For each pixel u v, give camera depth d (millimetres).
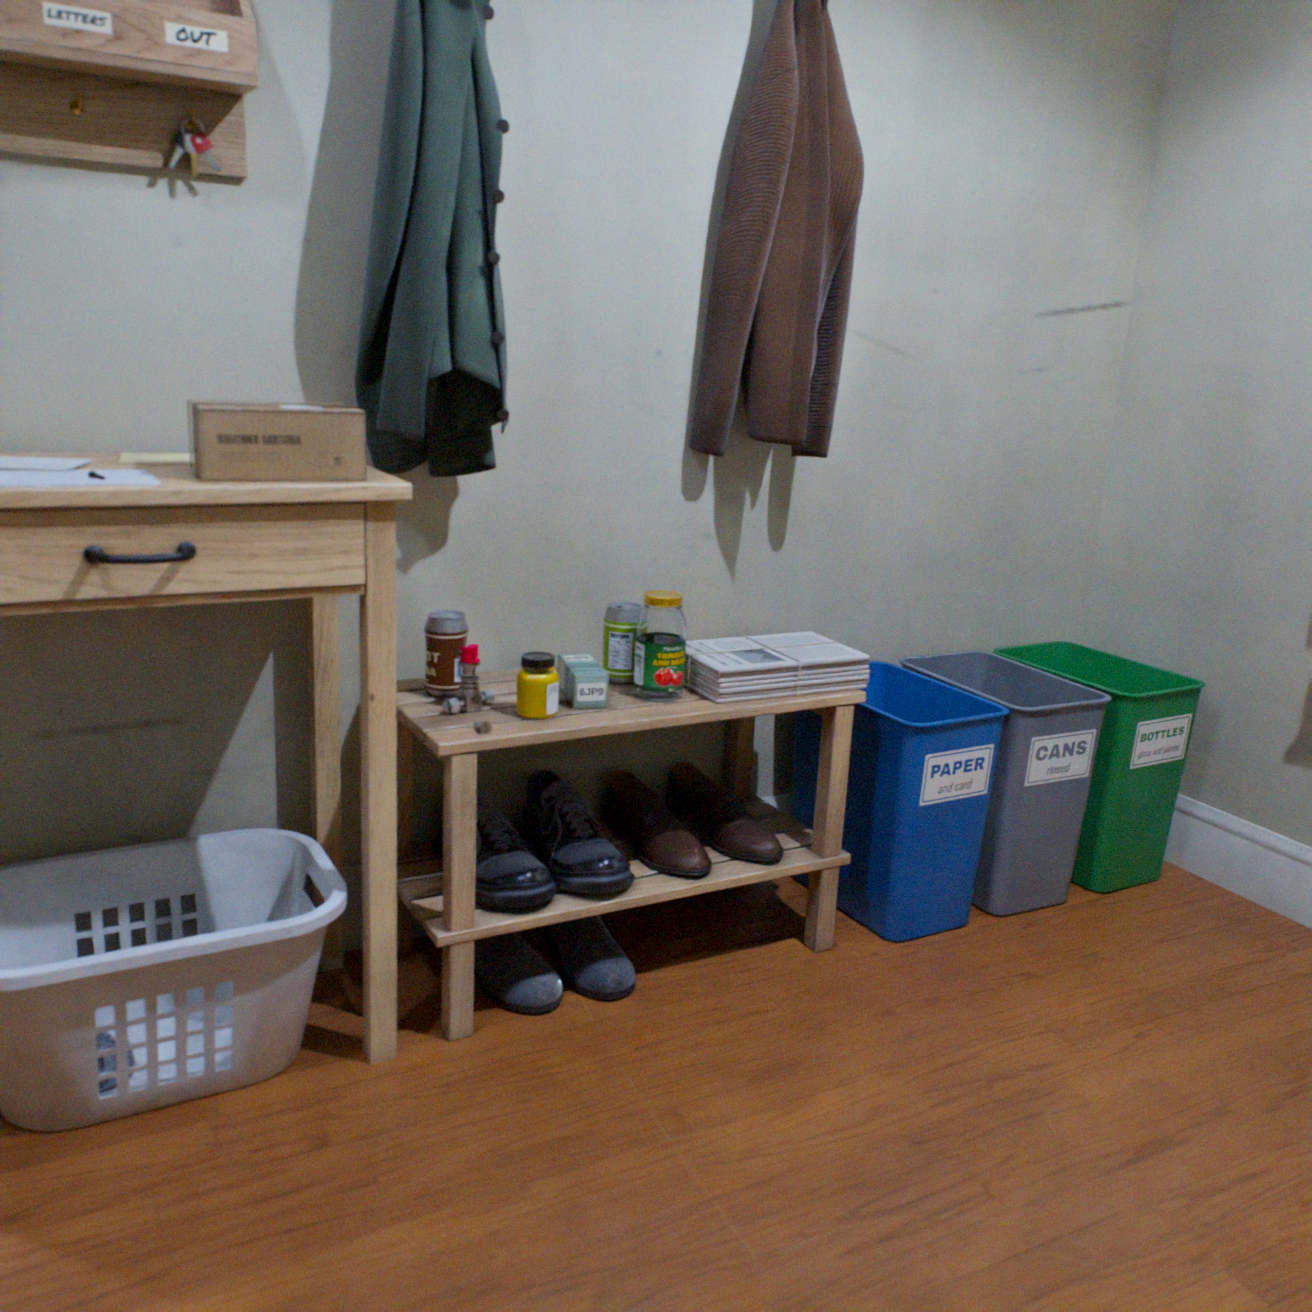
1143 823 2364
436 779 2038
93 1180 1479
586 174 1909
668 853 1959
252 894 1846
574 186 1905
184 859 1802
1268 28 2231
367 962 1696
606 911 1856
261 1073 1665
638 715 1820
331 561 1518
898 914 2118
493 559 1991
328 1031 1796
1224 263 2336
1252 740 2363
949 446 2387
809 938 2097
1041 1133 1648
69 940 1739
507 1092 1674
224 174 1660
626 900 1868
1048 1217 1493
